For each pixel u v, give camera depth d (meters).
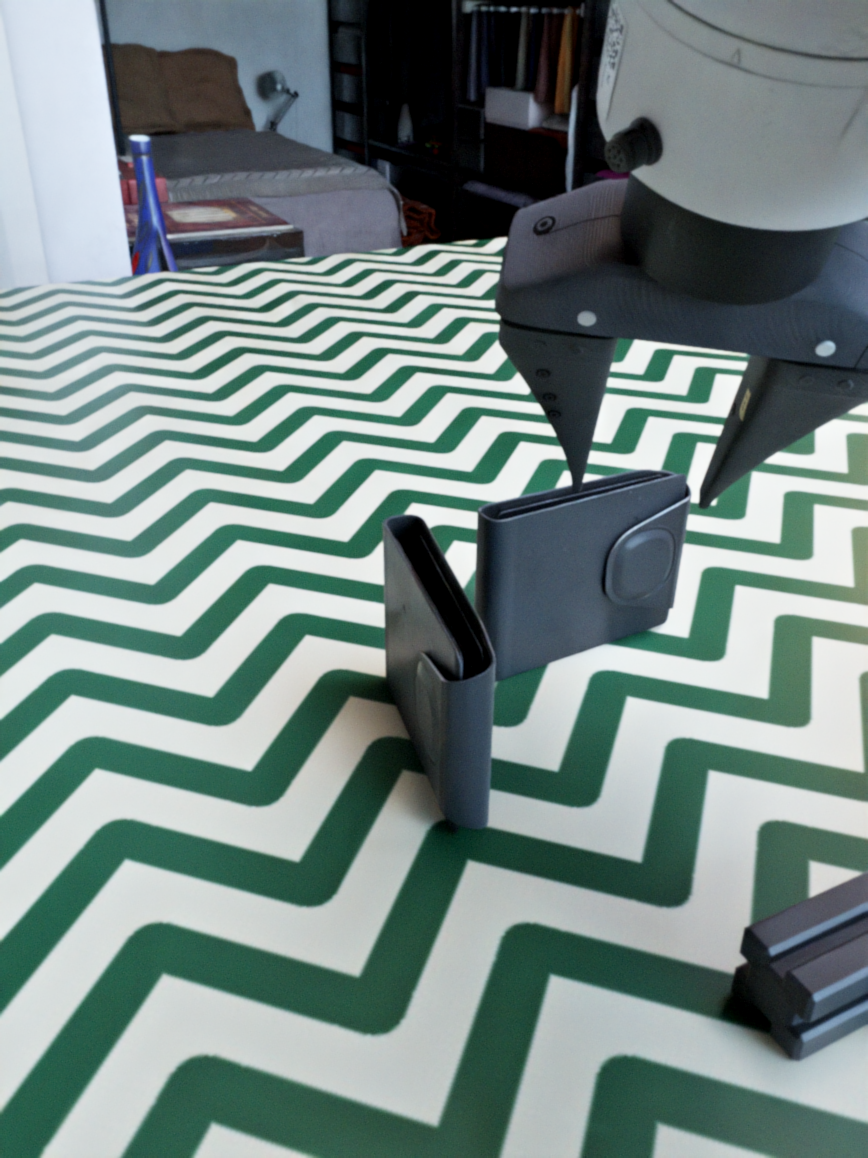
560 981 0.333
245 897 0.363
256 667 0.486
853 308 0.298
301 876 0.372
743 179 0.240
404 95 4.756
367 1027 0.318
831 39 0.208
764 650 0.501
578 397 0.362
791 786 0.415
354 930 0.350
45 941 0.345
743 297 0.288
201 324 0.985
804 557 0.584
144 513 0.628
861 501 0.649
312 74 5.627
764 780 0.418
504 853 0.382
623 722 0.451
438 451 0.716
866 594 0.548
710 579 0.562
